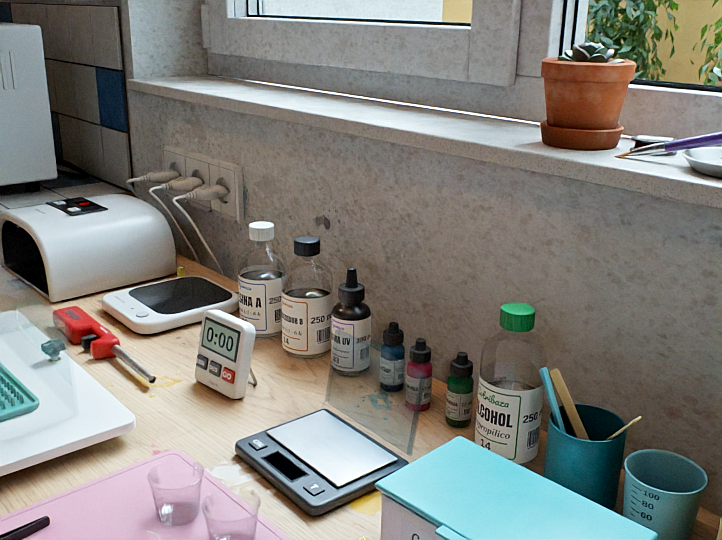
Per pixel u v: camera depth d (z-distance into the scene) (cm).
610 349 70.4
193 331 95.1
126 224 109.2
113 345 87.1
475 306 81.9
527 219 74.4
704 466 65.8
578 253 70.9
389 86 104.7
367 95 108.4
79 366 80.2
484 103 93.2
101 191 137.8
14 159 130.6
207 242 122.6
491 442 67.4
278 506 62.4
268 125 103.5
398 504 53.5
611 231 67.8
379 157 88.4
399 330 80.4
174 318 94.6
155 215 112.8
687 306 63.9
